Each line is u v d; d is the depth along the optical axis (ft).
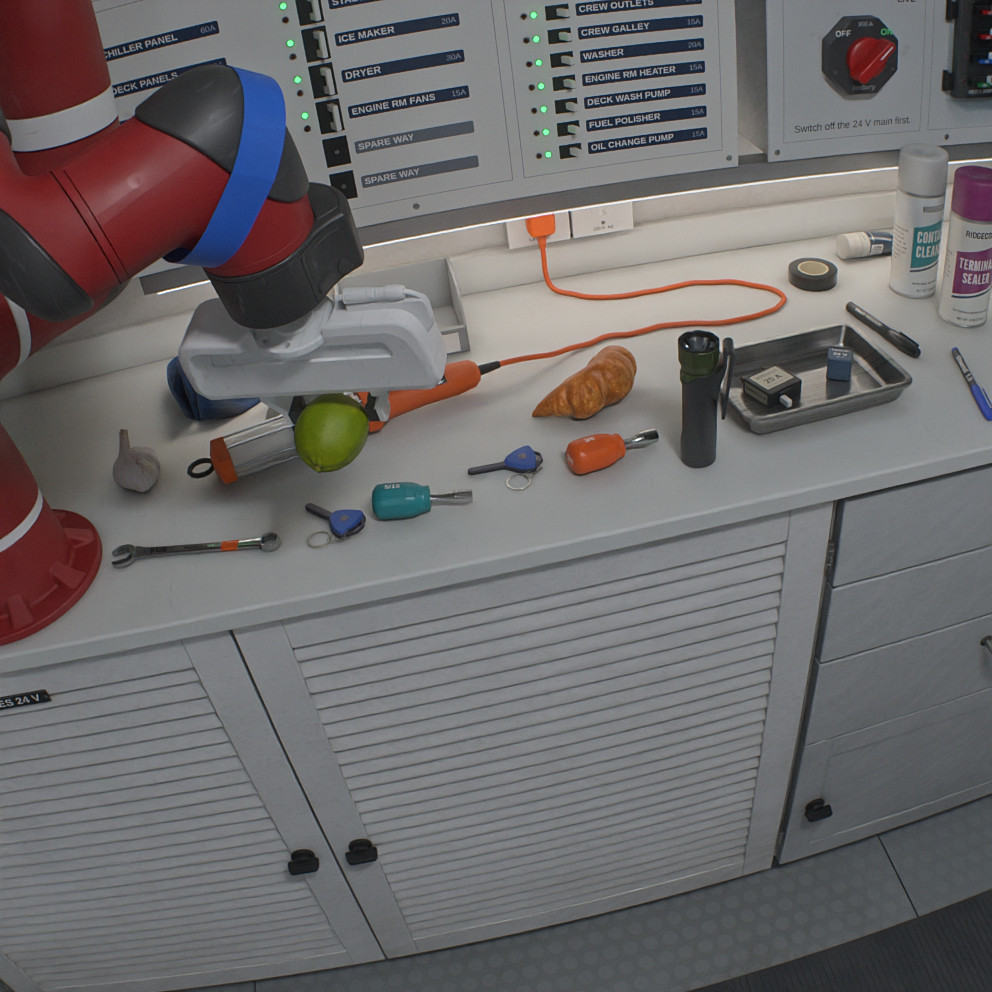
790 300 4.076
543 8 3.278
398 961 4.813
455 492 3.191
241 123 1.754
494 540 3.084
